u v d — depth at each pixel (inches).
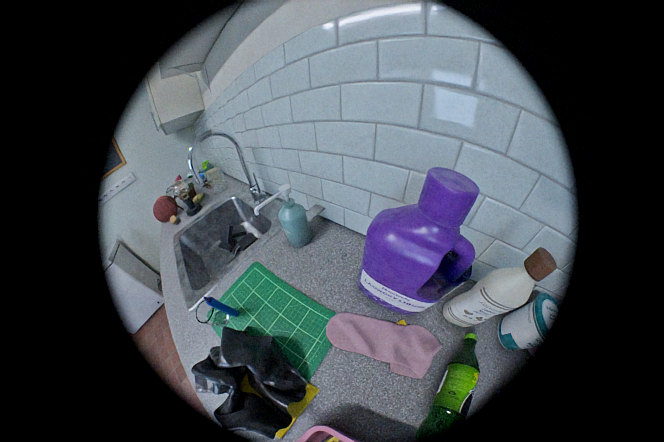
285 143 15.16
